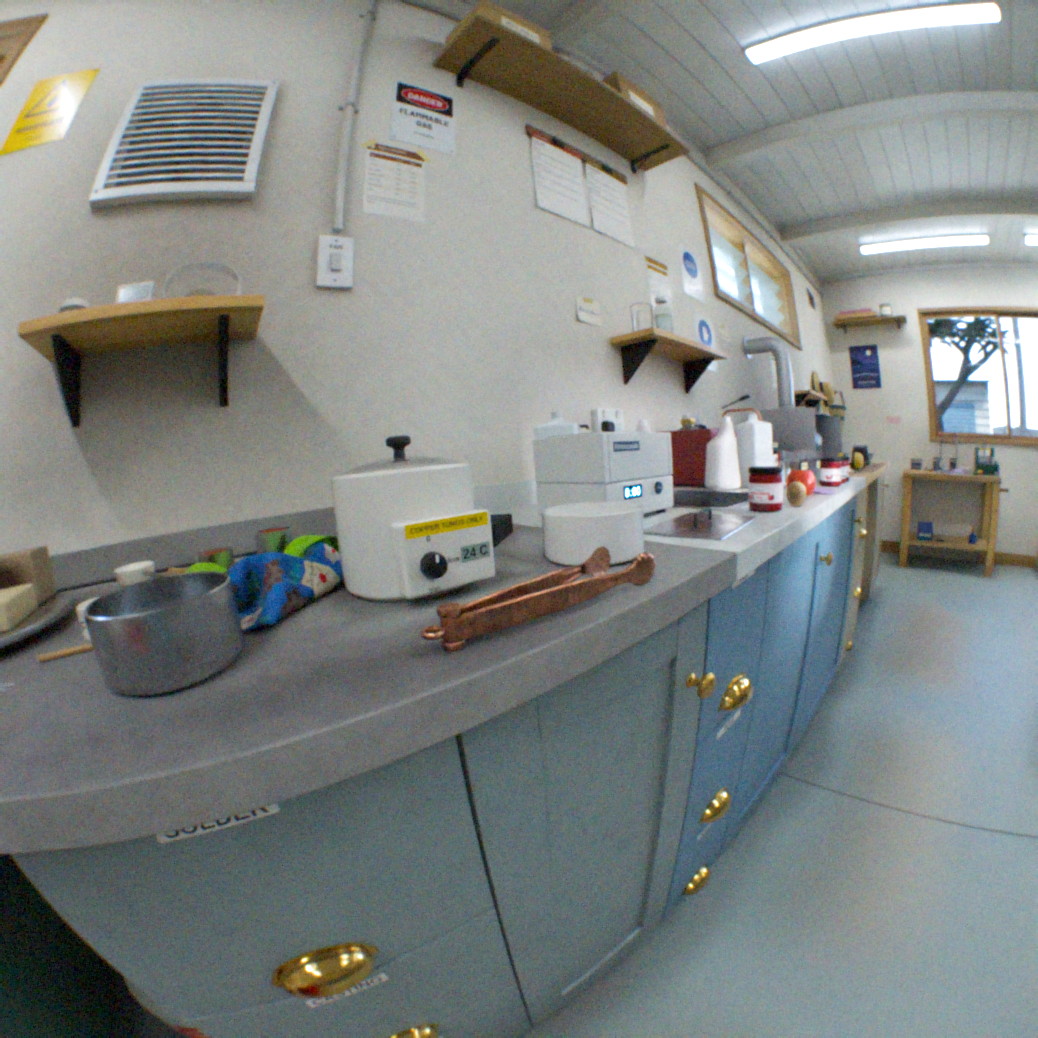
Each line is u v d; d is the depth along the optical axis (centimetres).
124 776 11.4
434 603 36.6
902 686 131.6
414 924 25.2
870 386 308.9
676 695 46.6
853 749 107.5
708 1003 42.6
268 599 32.1
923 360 262.2
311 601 38.2
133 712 16.5
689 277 150.0
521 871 32.7
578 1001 48.7
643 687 43.0
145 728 15.4
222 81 39.6
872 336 295.6
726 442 104.7
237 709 18.8
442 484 37.4
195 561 47.4
